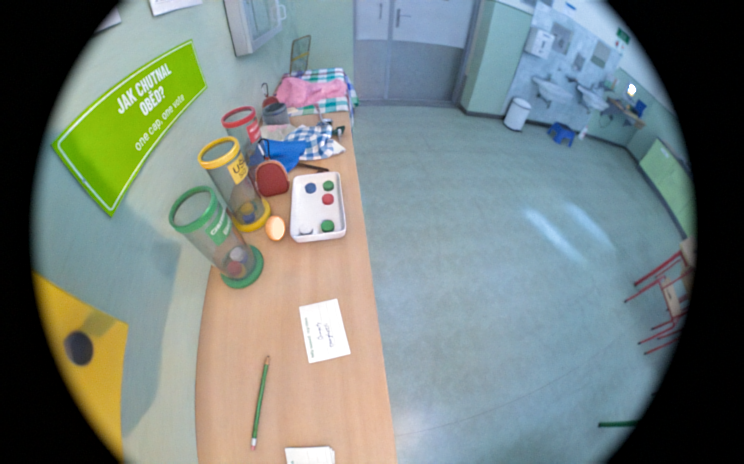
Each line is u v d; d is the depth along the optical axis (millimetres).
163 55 242
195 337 351
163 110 280
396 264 1346
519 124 2271
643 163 2198
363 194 1660
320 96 865
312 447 266
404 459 753
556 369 935
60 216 110
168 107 292
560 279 1267
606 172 2122
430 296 1233
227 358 342
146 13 164
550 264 1337
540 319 1122
